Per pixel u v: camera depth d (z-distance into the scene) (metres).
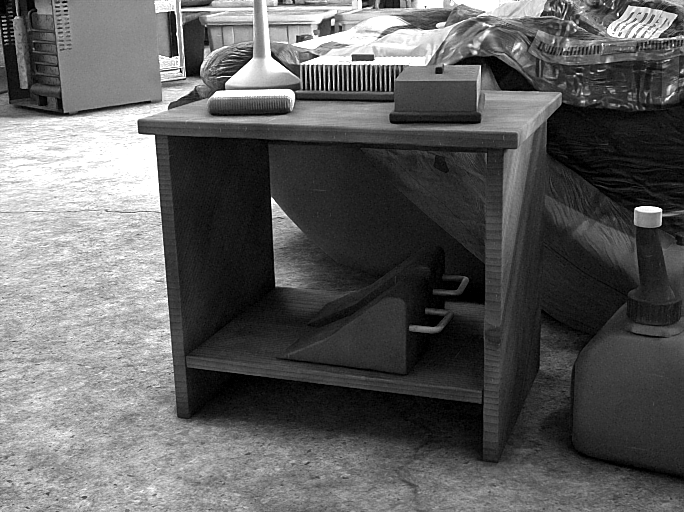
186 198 1.233
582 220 1.356
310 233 1.732
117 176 2.686
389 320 1.165
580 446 1.154
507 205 1.092
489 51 1.391
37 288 1.802
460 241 1.508
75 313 1.671
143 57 3.879
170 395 1.353
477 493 1.091
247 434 1.238
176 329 1.251
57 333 1.585
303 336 1.294
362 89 1.265
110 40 3.764
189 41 4.767
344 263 1.730
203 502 1.088
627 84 1.386
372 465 1.156
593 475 1.122
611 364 1.109
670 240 1.357
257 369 1.227
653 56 1.383
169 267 1.229
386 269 1.699
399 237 1.666
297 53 1.529
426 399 1.320
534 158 1.233
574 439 1.161
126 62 3.830
